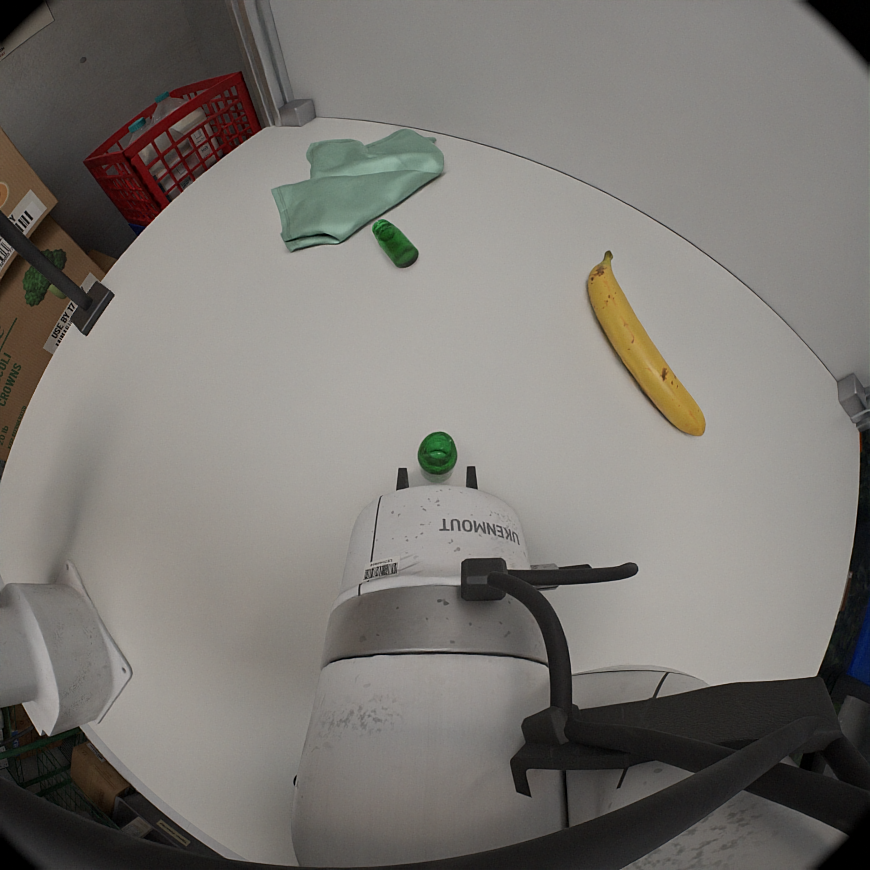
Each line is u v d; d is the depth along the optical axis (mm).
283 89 310
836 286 170
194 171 543
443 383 243
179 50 395
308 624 202
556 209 293
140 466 231
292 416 239
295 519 220
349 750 61
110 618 195
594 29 131
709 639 187
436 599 90
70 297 238
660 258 279
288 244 281
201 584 207
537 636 91
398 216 289
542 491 222
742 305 267
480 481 225
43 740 353
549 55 181
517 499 221
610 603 201
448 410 238
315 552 214
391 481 226
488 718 64
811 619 175
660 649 189
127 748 157
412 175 280
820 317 215
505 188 301
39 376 444
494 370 245
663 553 208
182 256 291
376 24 197
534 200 296
